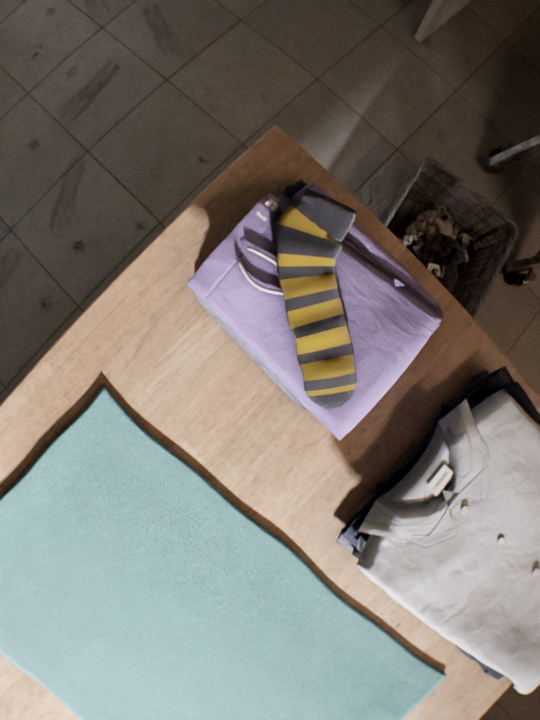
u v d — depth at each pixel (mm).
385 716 476
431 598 437
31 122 1473
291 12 1505
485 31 1506
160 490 501
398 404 512
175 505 500
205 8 1506
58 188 1454
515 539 445
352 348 453
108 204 1449
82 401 512
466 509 448
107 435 505
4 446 508
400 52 1494
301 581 492
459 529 448
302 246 448
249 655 486
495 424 456
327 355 448
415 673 482
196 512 499
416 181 1339
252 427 511
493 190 1456
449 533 448
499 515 446
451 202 1317
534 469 447
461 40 1501
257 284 459
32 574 492
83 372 515
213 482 506
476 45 1500
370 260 481
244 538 496
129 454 504
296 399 503
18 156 1463
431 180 1289
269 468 507
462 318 520
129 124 1470
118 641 487
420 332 464
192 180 1455
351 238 482
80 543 496
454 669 486
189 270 523
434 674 481
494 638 427
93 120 1472
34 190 1454
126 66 1487
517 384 476
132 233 1442
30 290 1429
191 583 493
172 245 525
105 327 518
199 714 479
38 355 1414
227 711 480
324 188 530
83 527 498
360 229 485
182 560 495
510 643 425
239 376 515
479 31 1505
